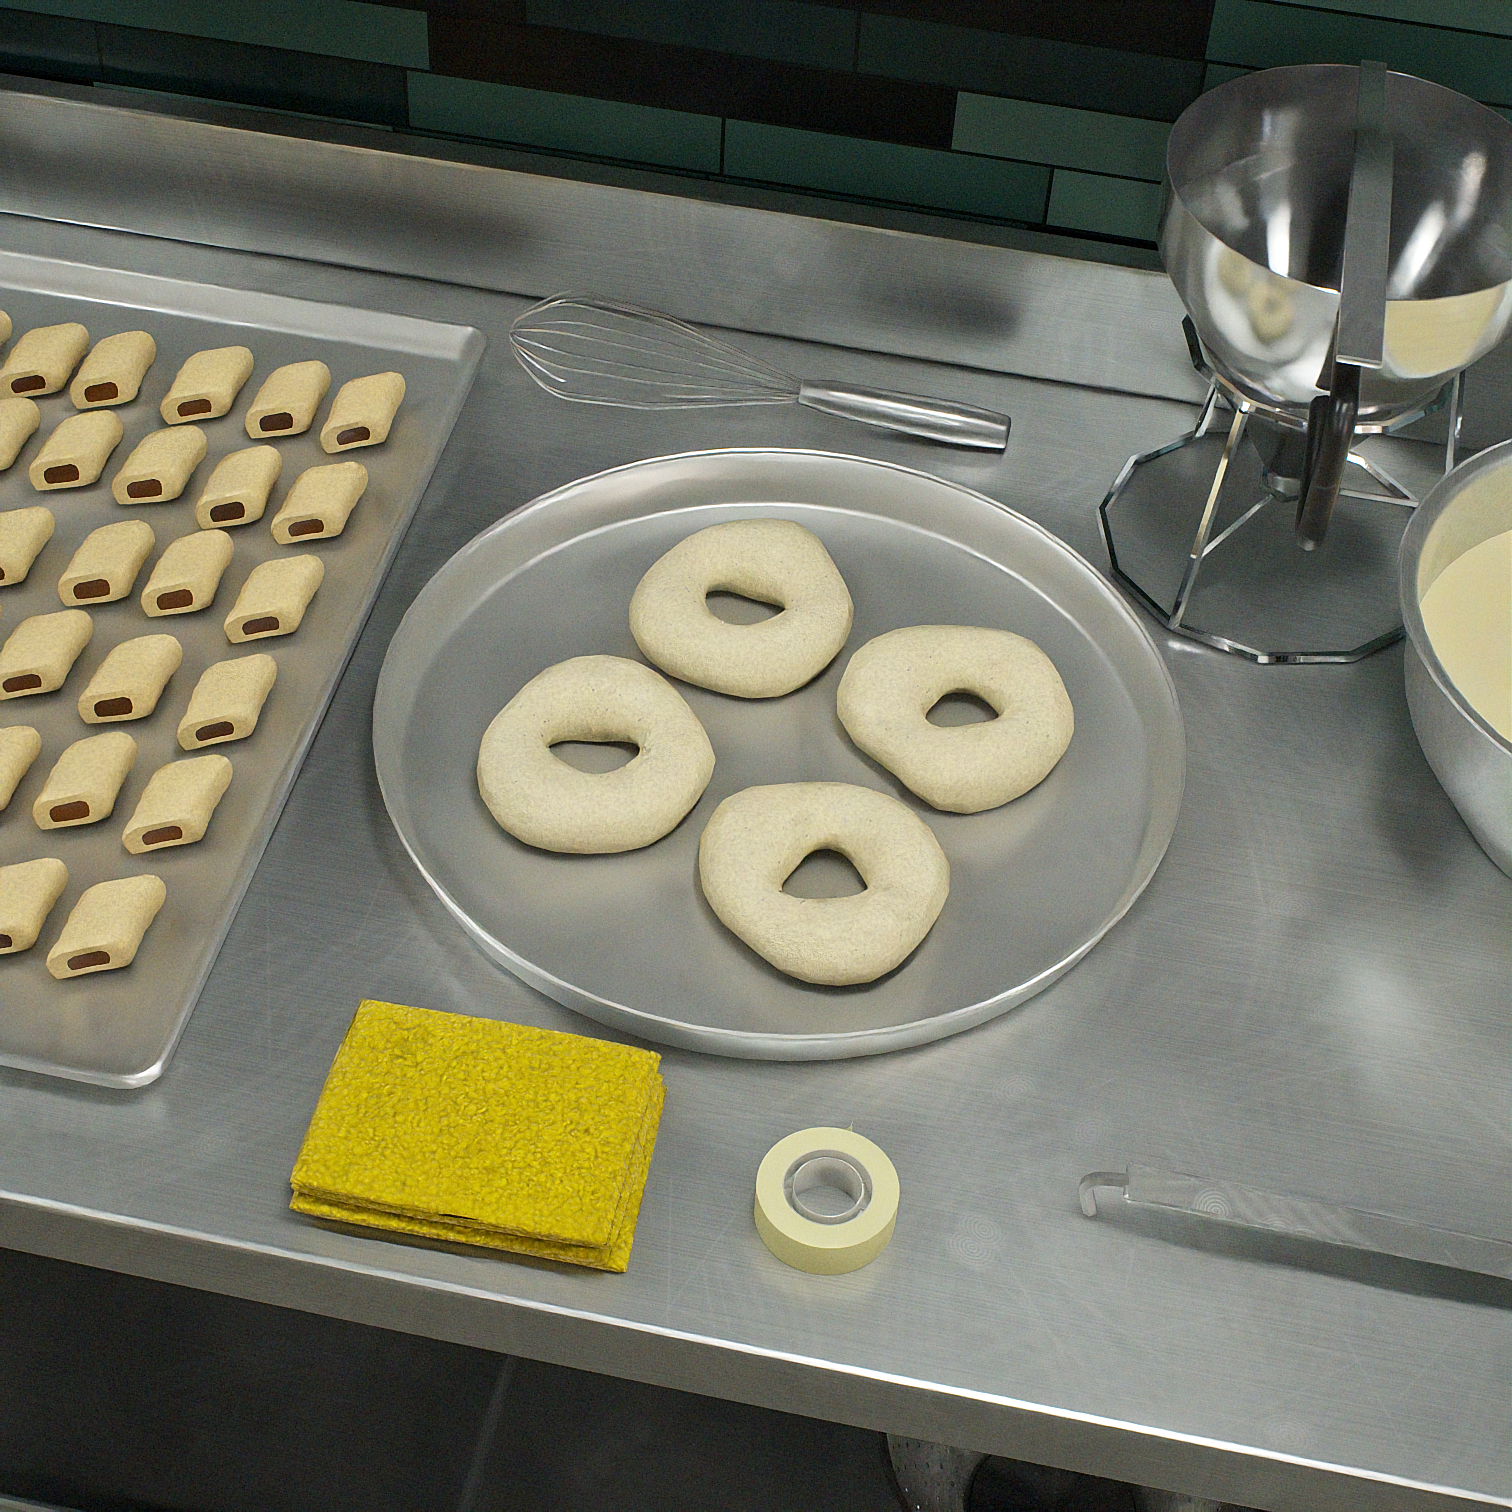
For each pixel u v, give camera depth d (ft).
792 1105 3.379
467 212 4.430
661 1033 3.394
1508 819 3.441
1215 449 4.331
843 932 3.454
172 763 3.645
